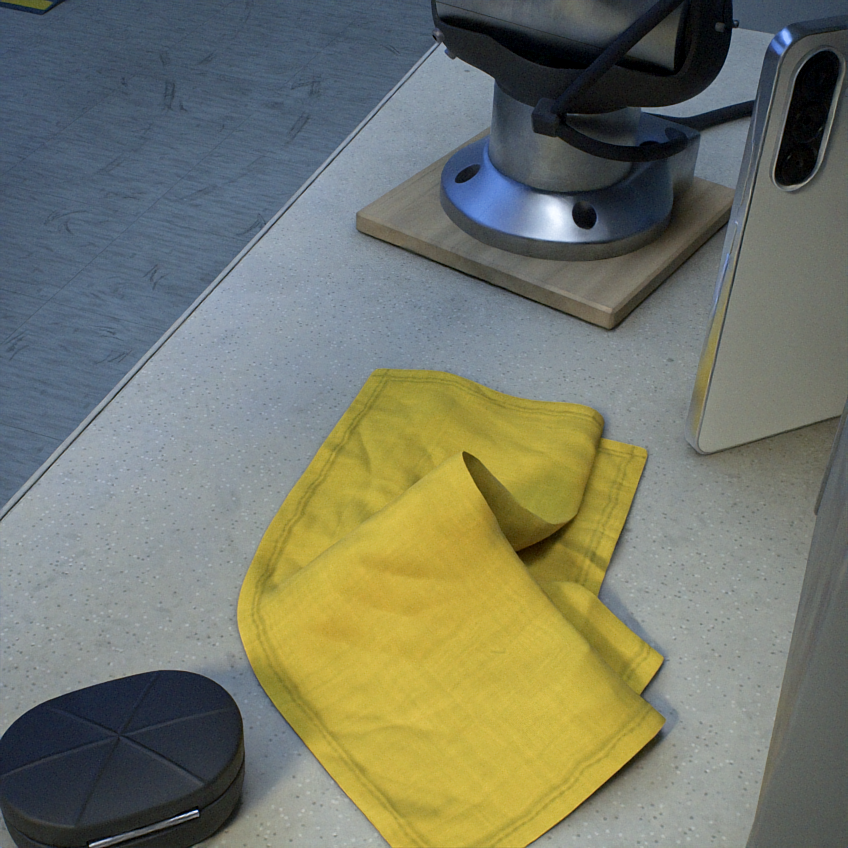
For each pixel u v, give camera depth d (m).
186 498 0.475
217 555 0.454
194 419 0.510
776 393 0.503
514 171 0.598
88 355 2.122
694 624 0.440
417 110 0.726
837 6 2.200
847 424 0.286
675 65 0.543
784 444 0.515
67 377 2.075
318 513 0.468
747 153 0.432
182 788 0.350
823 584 0.230
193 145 2.687
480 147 0.628
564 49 0.562
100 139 2.688
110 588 0.440
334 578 0.410
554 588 0.429
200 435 0.503
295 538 0.460
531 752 0.386
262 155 2.668
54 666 0.413
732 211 0.447
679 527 0.476
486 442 0.501
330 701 0.405
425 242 0.602
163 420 0.509
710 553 0.466
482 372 0.542
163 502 0.473
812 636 0.223
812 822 0.222
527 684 0.398
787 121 0.423
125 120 2.757
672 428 0.520
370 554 0.406
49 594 0.436
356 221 0.620
